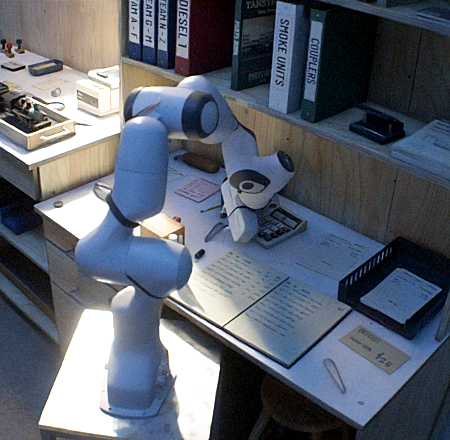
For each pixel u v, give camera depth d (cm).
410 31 163.0
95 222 197.9
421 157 143.1
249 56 177.9
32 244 240.3
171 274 129.7
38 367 245.1
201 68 190.8
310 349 153.2
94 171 221.3
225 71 195.6
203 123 130.4
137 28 195.9
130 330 138.7
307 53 156.1
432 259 182.3
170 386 148.3
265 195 176.0
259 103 173.3
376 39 171.2
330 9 154.1
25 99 215.4
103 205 206.9
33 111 211.4
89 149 215.6
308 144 202.3
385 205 189.7
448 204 174.1
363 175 191.6
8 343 255.4
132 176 127.1
